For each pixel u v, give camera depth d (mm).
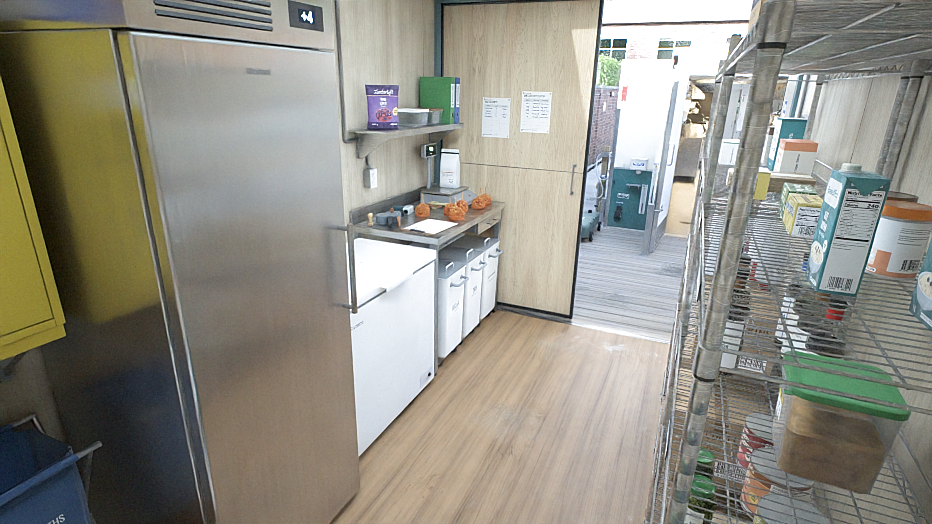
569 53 3386
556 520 2122
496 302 4050
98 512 1793
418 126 3278
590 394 3005
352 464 2119
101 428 1602
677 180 10346
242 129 1345
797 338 1248
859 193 778
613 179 6459
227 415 1450
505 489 2279
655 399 2972
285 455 1713
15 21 1187
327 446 1932
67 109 1204
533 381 3125
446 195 3557
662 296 4475
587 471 2398
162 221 1186
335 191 1741
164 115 1143
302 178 1583
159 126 1136
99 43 1095
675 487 725
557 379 3152
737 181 579
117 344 1419
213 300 1344
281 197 1513
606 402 2932
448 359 3353
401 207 3403
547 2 3348
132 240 1252
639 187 6360
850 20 634
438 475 2352
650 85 5973
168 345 1321
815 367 610
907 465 1044
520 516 2137
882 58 1185
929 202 1138
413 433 2632
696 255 1563
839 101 2020
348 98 2870
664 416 1766
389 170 3376
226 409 1443
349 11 2764
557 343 3599
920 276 754
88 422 1625
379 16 3017
